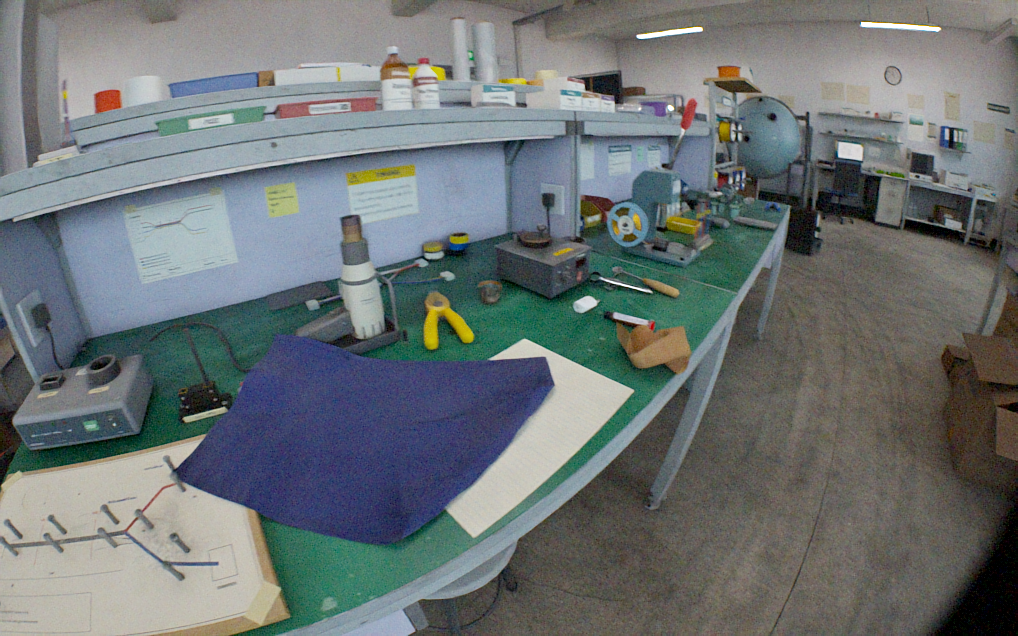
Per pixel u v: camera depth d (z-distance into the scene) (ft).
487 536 0.830
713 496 2.514
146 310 2.131
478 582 1.236
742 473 2.635
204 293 2.386
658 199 2.782
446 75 16.287
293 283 2.788
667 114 4.899
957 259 4.440
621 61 22.487
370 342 1.890
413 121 2.192
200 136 1.540
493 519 0.888
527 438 1.219
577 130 3.059
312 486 1.018
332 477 1.065
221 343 1.959
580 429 1.221
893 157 8.833
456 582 1.241
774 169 10.098
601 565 2.181
